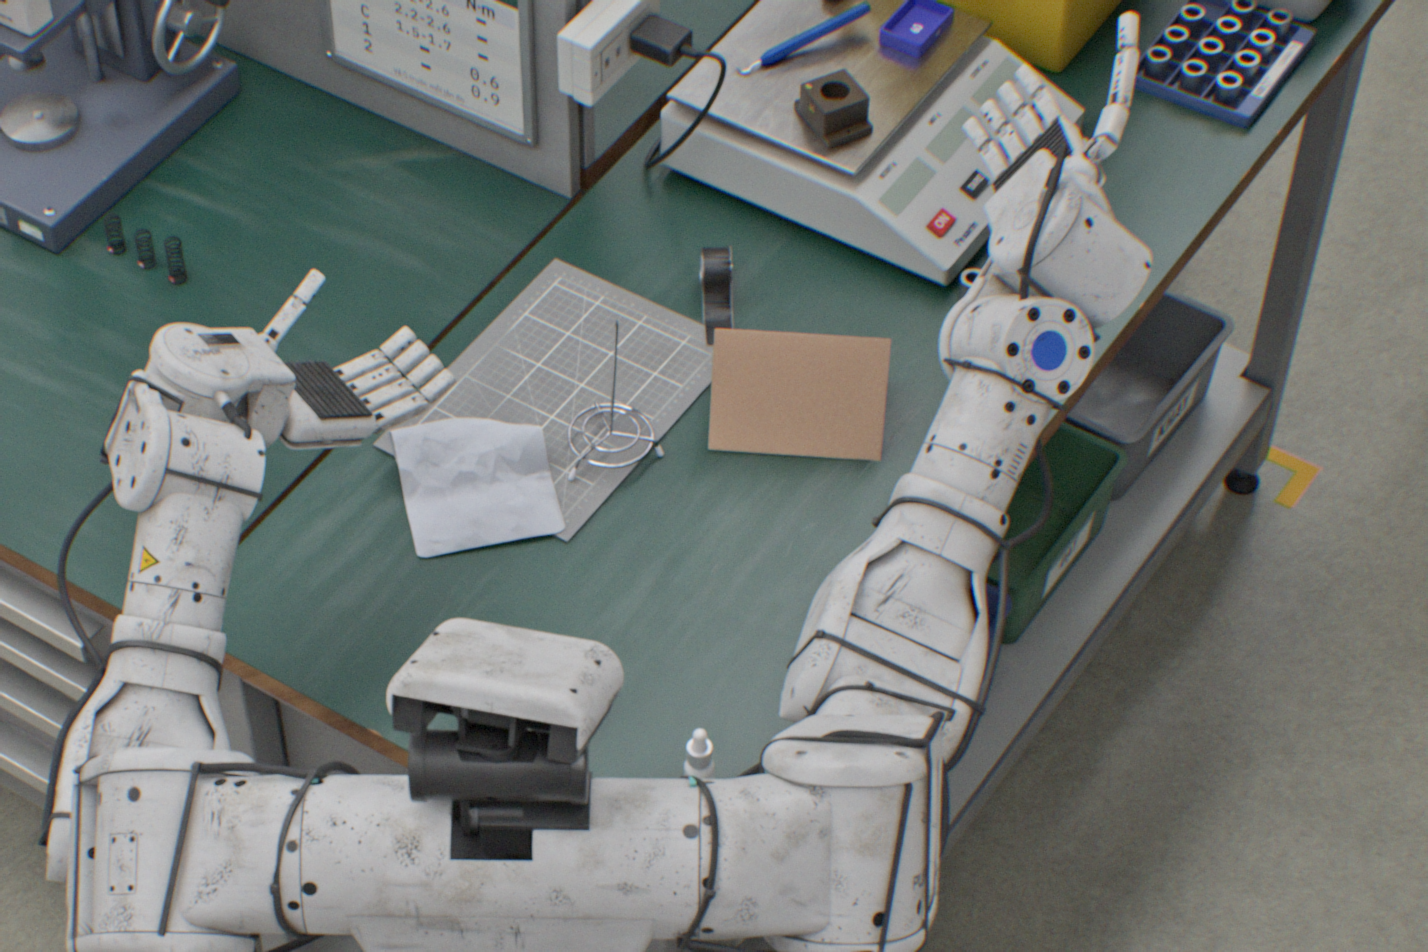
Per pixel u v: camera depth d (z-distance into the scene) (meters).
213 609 2.161
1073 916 3.263
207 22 2.934
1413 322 3.833
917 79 2.809
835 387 2.602
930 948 3.244
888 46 2.842
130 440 2.166
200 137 2.984
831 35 2.857
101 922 1.845
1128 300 2.116
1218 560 3.586
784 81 2.816
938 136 2.800
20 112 2.941
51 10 2.824
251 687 2.609
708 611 2.525
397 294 2.823
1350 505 3.634
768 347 2.594
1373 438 3.705
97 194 2.889
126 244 2.886
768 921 1.797
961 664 2.086
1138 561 3.328
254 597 2.558
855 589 2.085
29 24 2.807
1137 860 3.307
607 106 2.956
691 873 1.769
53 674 2.736
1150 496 3.391
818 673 2.046
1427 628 3.504
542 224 2.878
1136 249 2.118
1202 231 2.808
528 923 1.792
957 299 2.757
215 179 2.941
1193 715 3.436
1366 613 3.523
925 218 2.753
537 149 2.876
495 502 2.603
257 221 2.899
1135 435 3.290
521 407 2.687
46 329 2.813
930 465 2.109
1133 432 3.451
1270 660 3.483
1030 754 3.409
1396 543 3.592
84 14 2.916
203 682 2.151
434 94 2.903
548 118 2.833
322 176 2.937
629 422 2.668
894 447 2.639
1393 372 3.777
